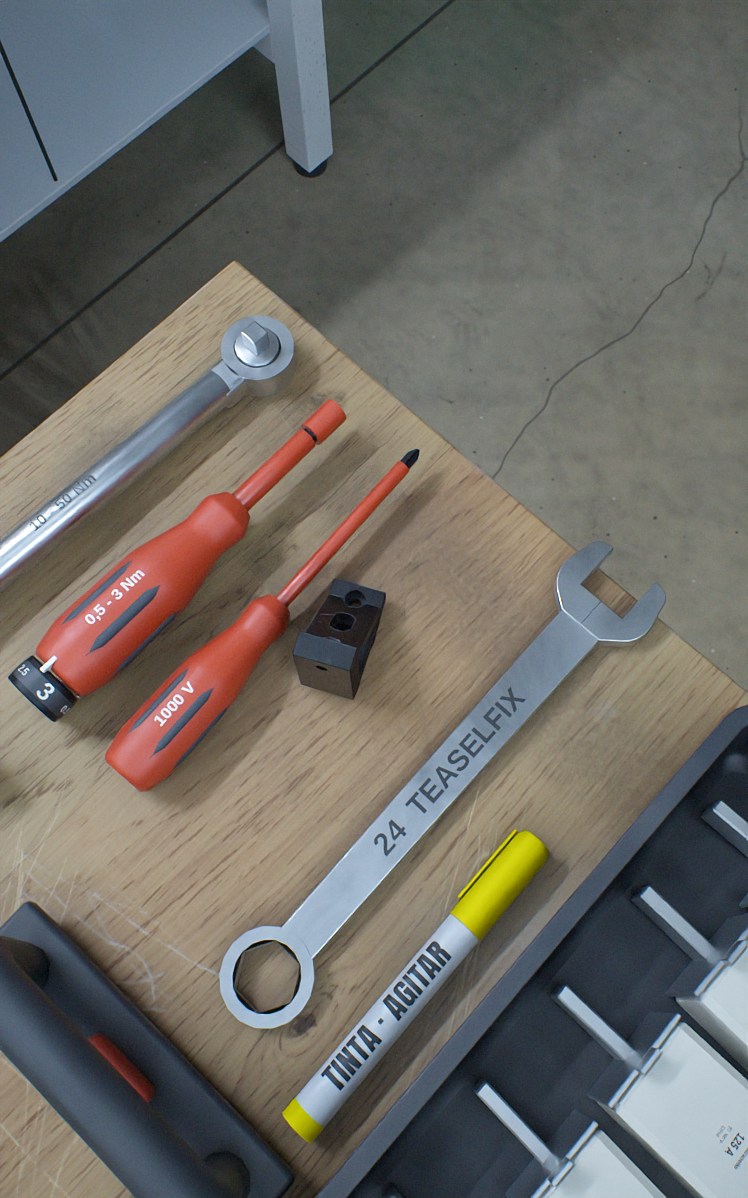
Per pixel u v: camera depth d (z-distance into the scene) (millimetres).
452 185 1573
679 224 1548
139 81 1337
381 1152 400
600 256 1531
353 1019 452
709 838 472
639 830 437
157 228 1551
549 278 1520
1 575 496
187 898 468
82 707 497
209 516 495
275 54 1402
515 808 480
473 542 523
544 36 1662
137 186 1575
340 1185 396
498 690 490
